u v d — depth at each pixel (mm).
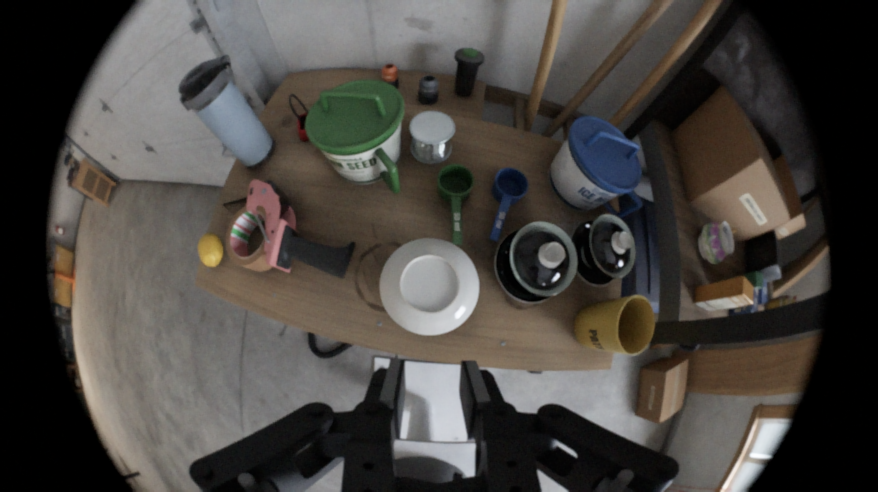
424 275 286
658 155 359
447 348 356
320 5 310
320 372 1089
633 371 1155
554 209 421
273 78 516
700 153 283
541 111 537
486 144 444
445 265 290
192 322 1060
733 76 141
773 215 170
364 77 479
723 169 224
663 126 378
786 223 158
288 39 389
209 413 910
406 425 1040
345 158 320
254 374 1041
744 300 177
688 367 990
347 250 339
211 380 983
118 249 1064
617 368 1161
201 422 871
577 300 384
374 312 363
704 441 601
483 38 393
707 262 302
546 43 306
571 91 469
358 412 71
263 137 369
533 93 426
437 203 409
